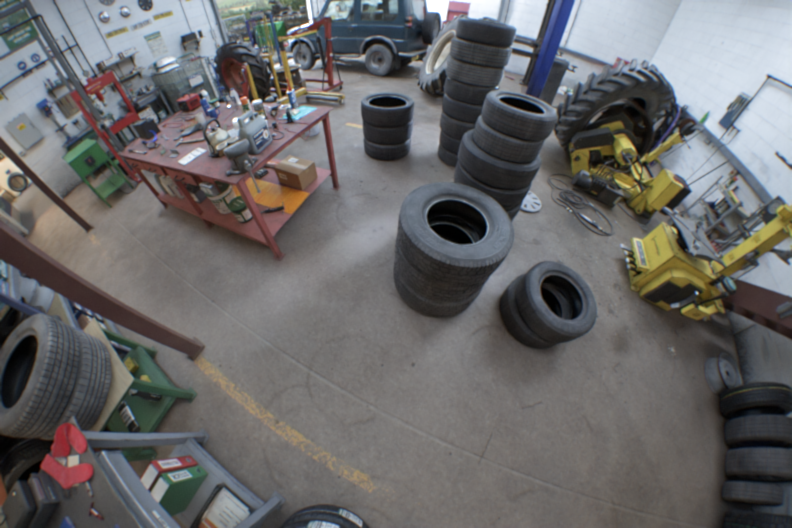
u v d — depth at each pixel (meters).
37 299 1.071
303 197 2.217
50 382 0.598
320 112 1.815
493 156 1.494
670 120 2.600
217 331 1.711
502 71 1.843
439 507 1.073
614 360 1.436
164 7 3.122
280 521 1.039
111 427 1.104
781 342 0.767
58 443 0.464
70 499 0.398
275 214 2.106
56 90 2.305
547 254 2.018
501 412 1.347
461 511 1.048
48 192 1.855
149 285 1.963
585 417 1.252
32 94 1.971
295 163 2.230
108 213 2.693
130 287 1.956
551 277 1.658
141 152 1.730
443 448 1.260
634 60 1.565
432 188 1.468
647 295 1.610
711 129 1.917
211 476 1.022
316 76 5.331
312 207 2.423
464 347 1.603
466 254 1.179
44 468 0.424
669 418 1.112
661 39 2.930
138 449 1.061
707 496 0.699
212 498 0.946
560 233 2.161
